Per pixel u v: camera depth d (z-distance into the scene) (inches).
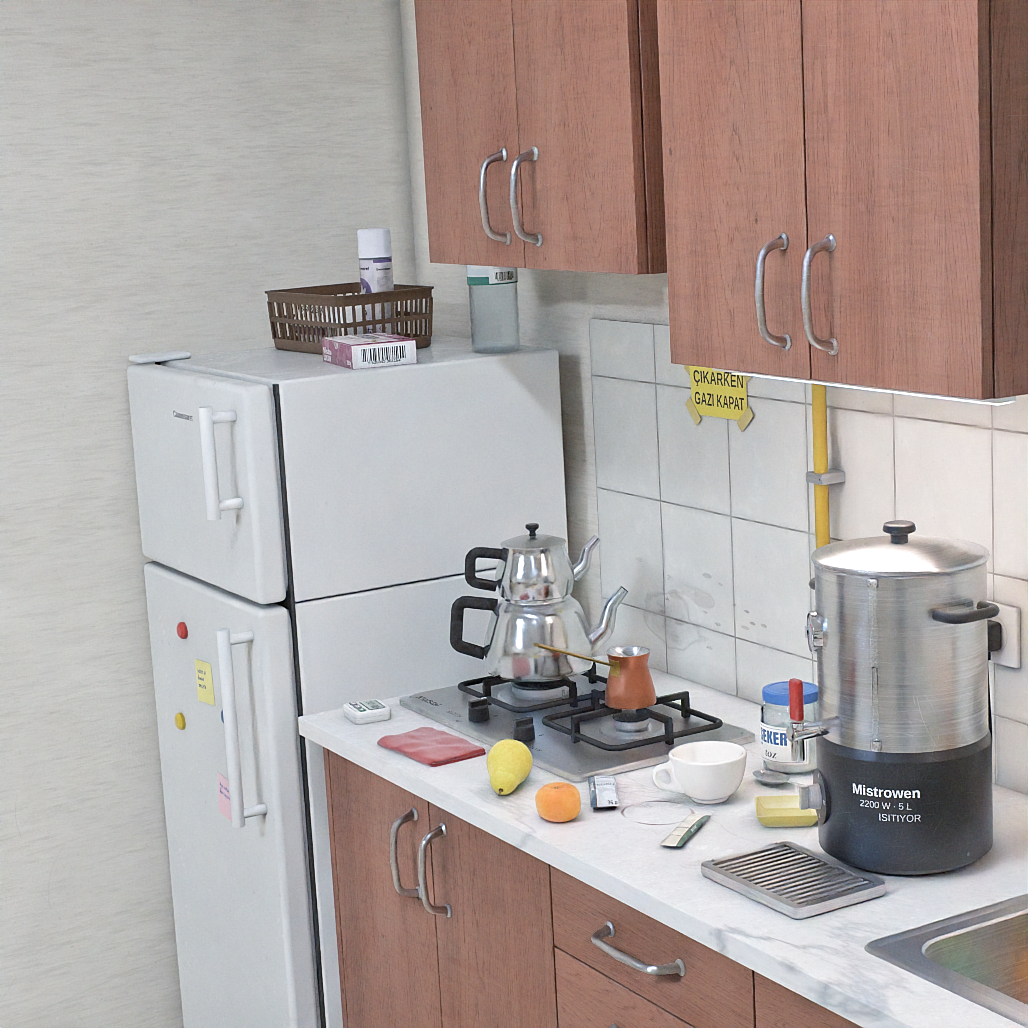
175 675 150.40
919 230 95.23
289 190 158.65
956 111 92.09
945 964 93.78
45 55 147.83
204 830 149.65
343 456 136.49
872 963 91.26
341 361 139.83
